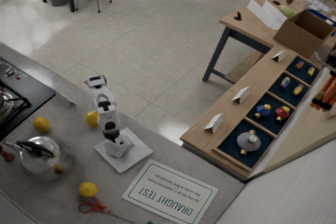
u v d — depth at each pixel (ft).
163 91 6.937
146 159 3.231
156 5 8.509
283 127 3.600
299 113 3.386
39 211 2.788
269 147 3.437
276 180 2.324
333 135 1.736
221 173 3.301
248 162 3.295
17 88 3.325
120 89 6.778
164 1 8.690
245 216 2.276
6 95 3.251
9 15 7.544
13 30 7.230
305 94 3.933
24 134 3.114
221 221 2.877
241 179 3.398
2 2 7.856
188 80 7.203
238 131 3.448
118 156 3.090
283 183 2.086
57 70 6.762
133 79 6.961
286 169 2.309
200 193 3.145
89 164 3.101
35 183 2.906
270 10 5.063
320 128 2.044
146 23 7.980
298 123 2.984
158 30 7.898
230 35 5.347
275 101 3.751
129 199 2.997
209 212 3.088
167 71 7.229
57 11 7.824
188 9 8.635
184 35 7.954
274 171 2.623
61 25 7.521
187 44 7.791
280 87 3.860
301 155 2.217
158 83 7.019
